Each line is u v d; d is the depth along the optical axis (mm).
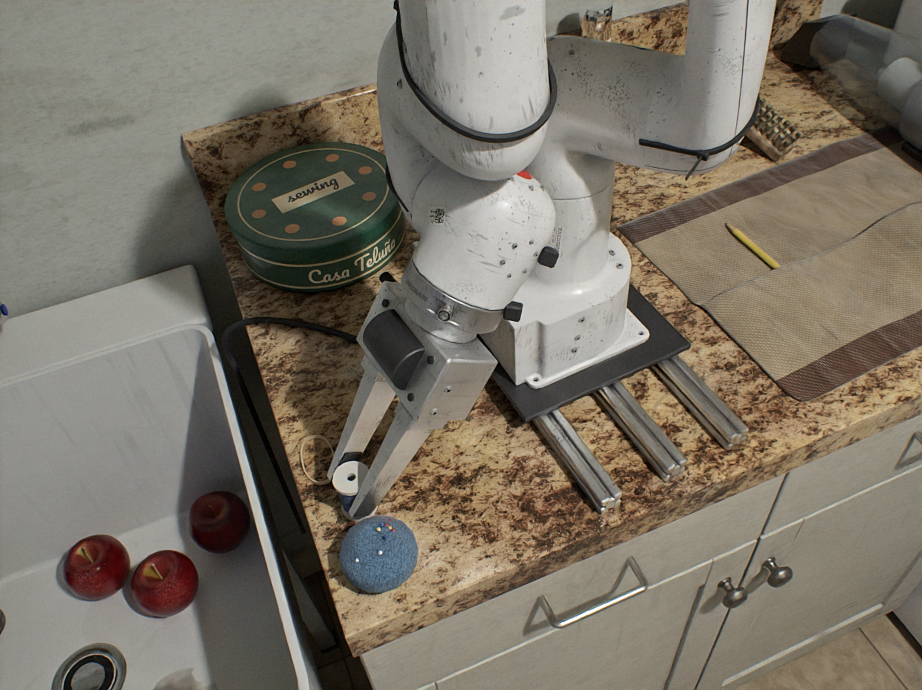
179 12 824
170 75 864
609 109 545
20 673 972
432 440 718
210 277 1063
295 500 1468
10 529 1013
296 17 875
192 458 1057
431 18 401
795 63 1104
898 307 786
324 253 816
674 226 896
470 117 436
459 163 463
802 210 903
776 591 1068
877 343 752
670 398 734
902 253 827
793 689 1427
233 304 1108
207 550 1034
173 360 945
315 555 1596
